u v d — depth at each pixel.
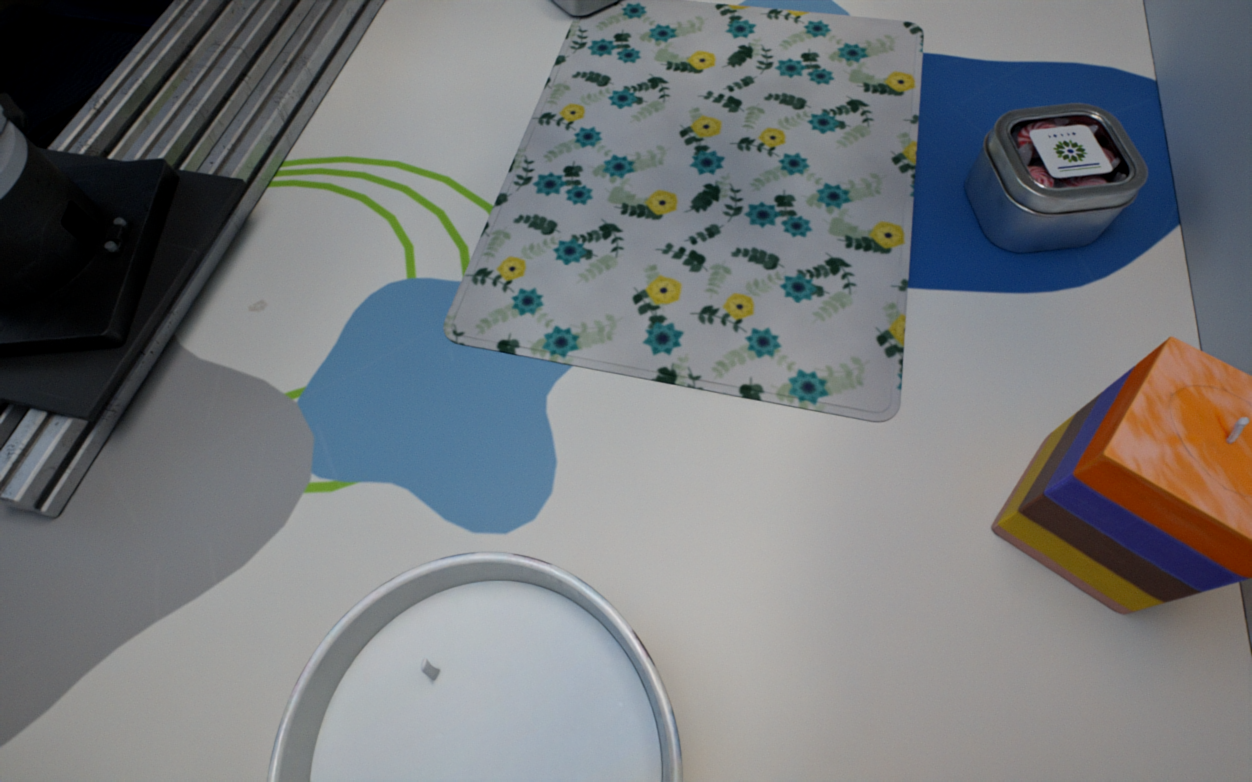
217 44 0.547
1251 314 0.369
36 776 0.333
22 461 0.386
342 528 0.383
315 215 0.495
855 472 0.381
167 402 0.428
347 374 0.430
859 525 0.367
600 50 0.560
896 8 0.566
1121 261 0.436
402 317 0.448
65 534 0.391
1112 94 0.505
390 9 0.606
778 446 0.391
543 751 0.261
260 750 0.333
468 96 0.546
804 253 0.451
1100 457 0.271
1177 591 0.297
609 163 0.500
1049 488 0.306
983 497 0.370
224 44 0.548
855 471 0.381
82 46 1.464
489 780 0.257
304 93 0.538
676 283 0.446
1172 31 0.500
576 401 0.412
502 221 0.480
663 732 0.247
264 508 0.391
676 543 0.368
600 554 0.368
